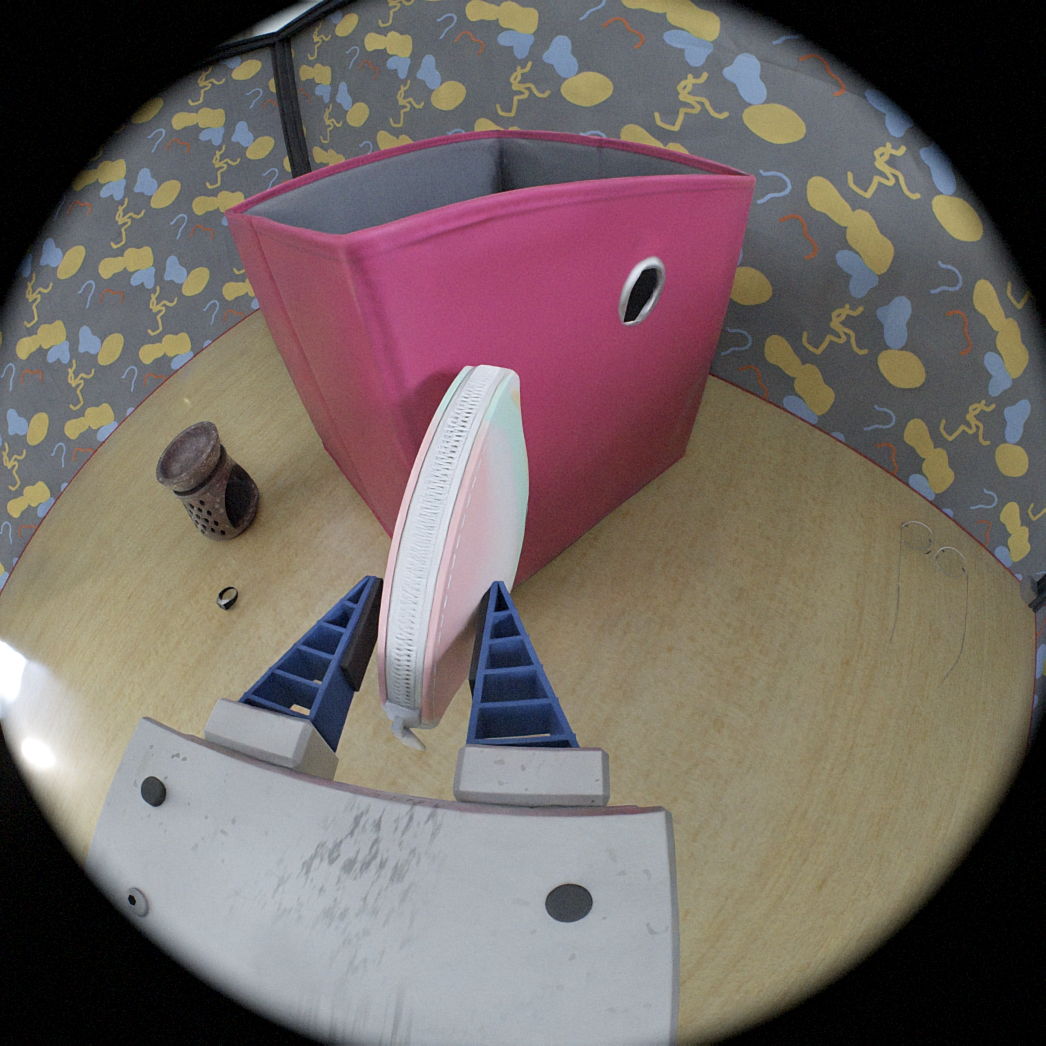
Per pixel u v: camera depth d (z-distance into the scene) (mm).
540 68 282
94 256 322
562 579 346
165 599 340
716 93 223
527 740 77
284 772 55
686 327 247
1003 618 266
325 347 175
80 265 305
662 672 299
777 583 332
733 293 394
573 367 195
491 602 110
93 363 425
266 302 242
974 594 294
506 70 298
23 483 355
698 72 211
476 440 100
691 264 204
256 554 368
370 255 102
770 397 457
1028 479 224
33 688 251
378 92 378
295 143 493
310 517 390
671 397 298
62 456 429
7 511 328
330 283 121
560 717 81
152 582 351
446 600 96
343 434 277
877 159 172
